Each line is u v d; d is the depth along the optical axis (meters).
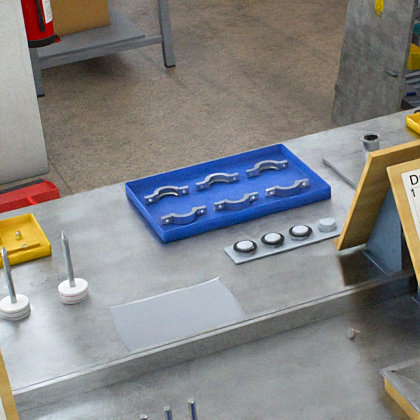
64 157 5.047
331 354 2.191
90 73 5.877
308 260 2.491
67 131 5.282
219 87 5.587
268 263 2.493
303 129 5.101
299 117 5.214
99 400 2.126
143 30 6.366
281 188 2.736
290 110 5.288
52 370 2.218
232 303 2.368
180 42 6.160
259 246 2.546
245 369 2.172
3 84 4.696
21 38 4.650
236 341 2.234
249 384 2.131
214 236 2.612
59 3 5.782
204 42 6.131
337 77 5.084
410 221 2.181
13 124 4.778
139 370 2.176
